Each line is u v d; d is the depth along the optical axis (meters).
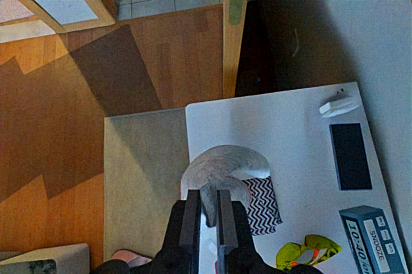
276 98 0.560
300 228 0.491
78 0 1.361
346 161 0.502
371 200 0.489
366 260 0.425
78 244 1.247
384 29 0.466
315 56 0.784
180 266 0.066
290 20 0.976
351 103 0.489
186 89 1.408
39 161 1.405
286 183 0.514
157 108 1.400
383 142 0.505
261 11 1.429
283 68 1.144
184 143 1.329
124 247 1.237
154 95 1.422
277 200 0.508
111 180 1.326
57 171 1.378
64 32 1.594
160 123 1.372
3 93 1.541
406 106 0.434
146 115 1.393
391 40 0.451
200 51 1.455
